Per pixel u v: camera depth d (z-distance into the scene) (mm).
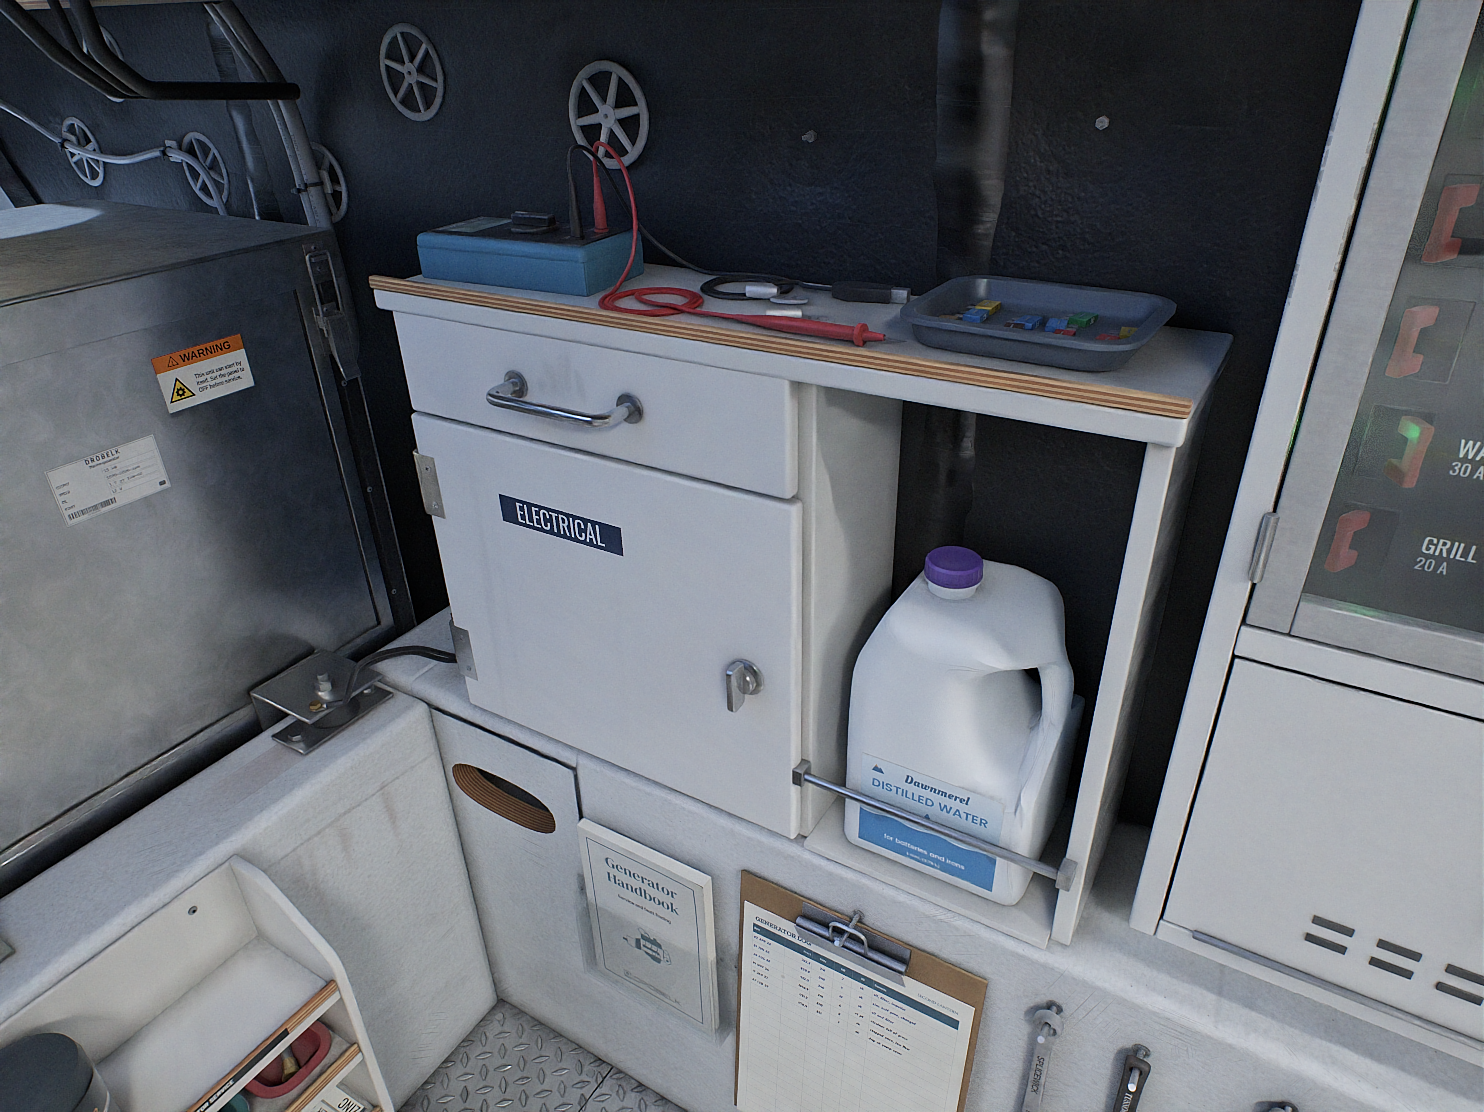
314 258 915
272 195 1064
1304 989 628
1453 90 399
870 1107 885
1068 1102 780
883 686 711
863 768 751
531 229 766
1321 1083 642
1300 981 627
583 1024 1179
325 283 946
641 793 902
